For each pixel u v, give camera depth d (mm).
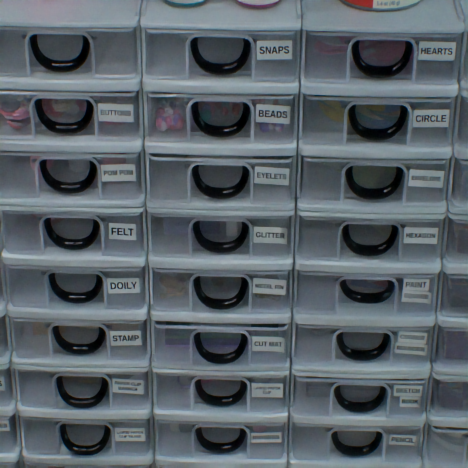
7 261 919
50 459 1007
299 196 900
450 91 845
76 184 892
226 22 829
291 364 964
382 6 840
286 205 891
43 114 867
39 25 829
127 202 893
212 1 857
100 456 1006
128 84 849
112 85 849
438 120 857
